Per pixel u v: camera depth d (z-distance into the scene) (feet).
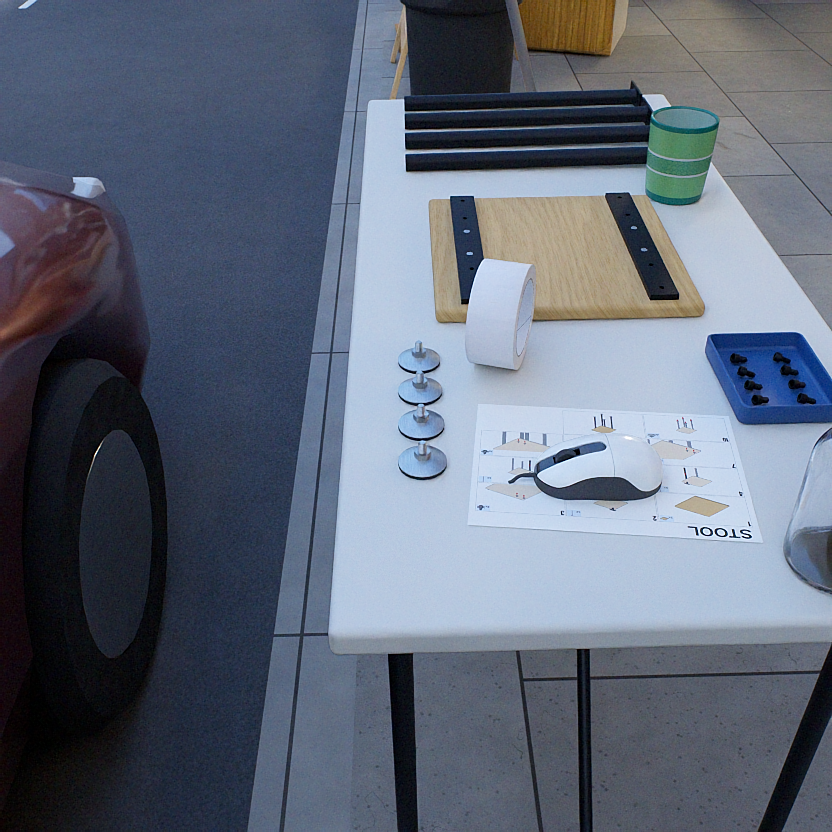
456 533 2.489
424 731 4.840
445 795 4.550
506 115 4.906
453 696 5.011
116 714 4.889
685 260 3.722
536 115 4.906
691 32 15.488
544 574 2.366
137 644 5.325
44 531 4.126
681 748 4.742
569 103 5.157
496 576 2.362
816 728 3.114
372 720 4.897
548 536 2.476
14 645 3.767
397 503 2.587
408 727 3.061
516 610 2.271
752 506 2.555
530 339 3.263
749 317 3.364
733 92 12.993
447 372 3.104
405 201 4.213
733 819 4.433
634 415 2.894
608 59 14.321
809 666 5.141
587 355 3.176
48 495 4.172
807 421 2.845
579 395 2.989
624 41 15.106
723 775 4.618
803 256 9.033
